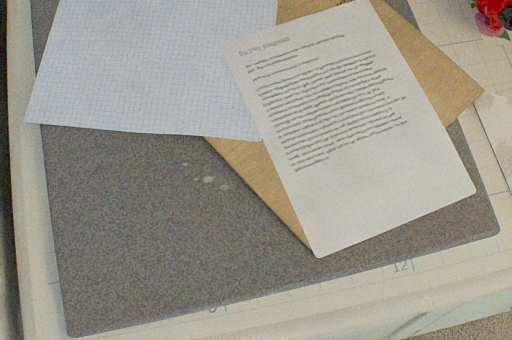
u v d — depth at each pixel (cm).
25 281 49.5
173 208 50.5
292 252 49.0
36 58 56.3
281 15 57.3
